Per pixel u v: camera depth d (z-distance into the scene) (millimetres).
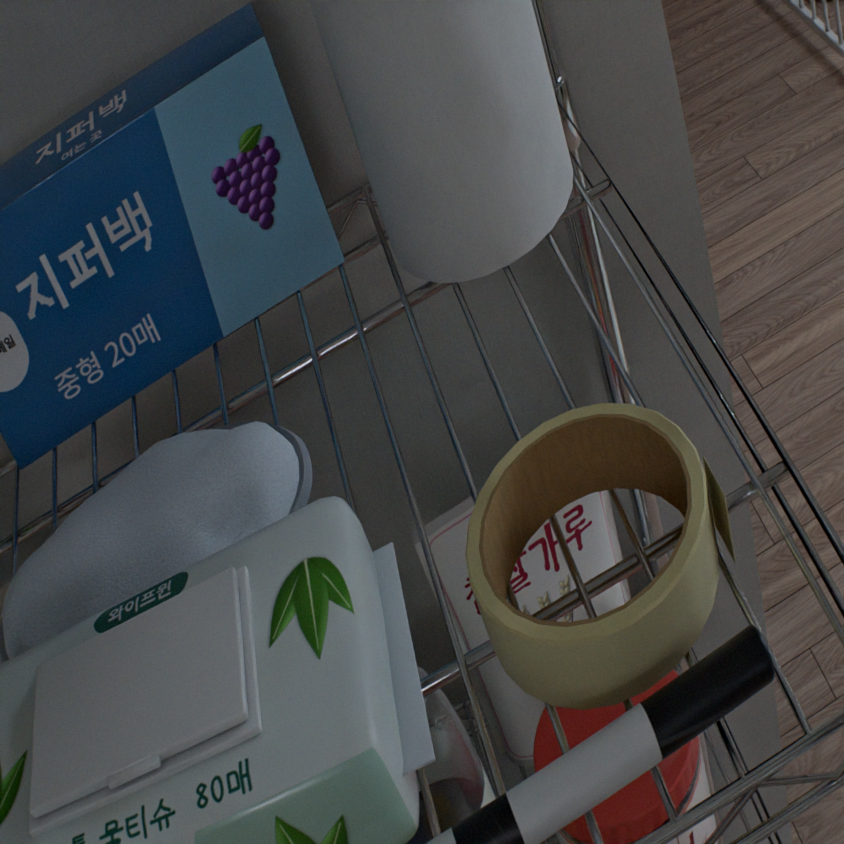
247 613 405
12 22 589
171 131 558
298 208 597
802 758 1625
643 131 722
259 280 608
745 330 2188
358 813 371
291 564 416
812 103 2534
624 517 448
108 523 513
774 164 2452
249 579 419
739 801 369
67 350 592
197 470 509
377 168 557
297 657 390
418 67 510
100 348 597
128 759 377
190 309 604
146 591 437
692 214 759
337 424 762
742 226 2369
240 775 367
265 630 401
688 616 393
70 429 613
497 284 745
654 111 717
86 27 602
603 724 665
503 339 766
